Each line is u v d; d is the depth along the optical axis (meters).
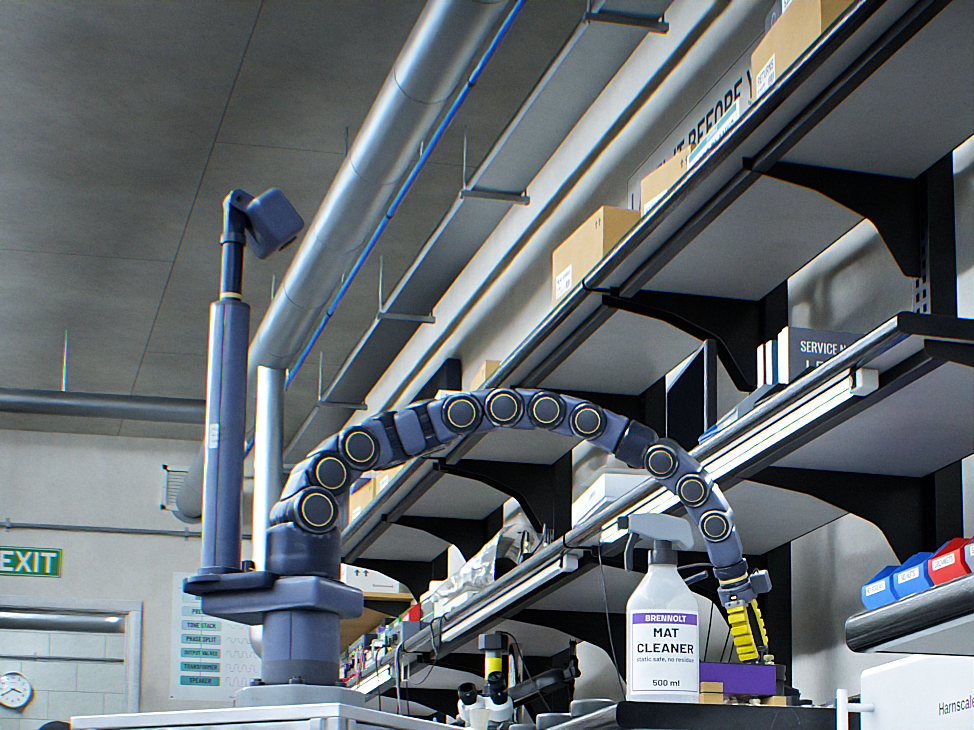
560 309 4.342
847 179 3.536
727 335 4.243
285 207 2.788
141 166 6.531
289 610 2.687
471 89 5.565
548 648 5.510
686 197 3.665
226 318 2.760
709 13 5.091
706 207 3.689
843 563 4.187
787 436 3.186
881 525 3.477
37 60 5.685
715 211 3.676
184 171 6.588
